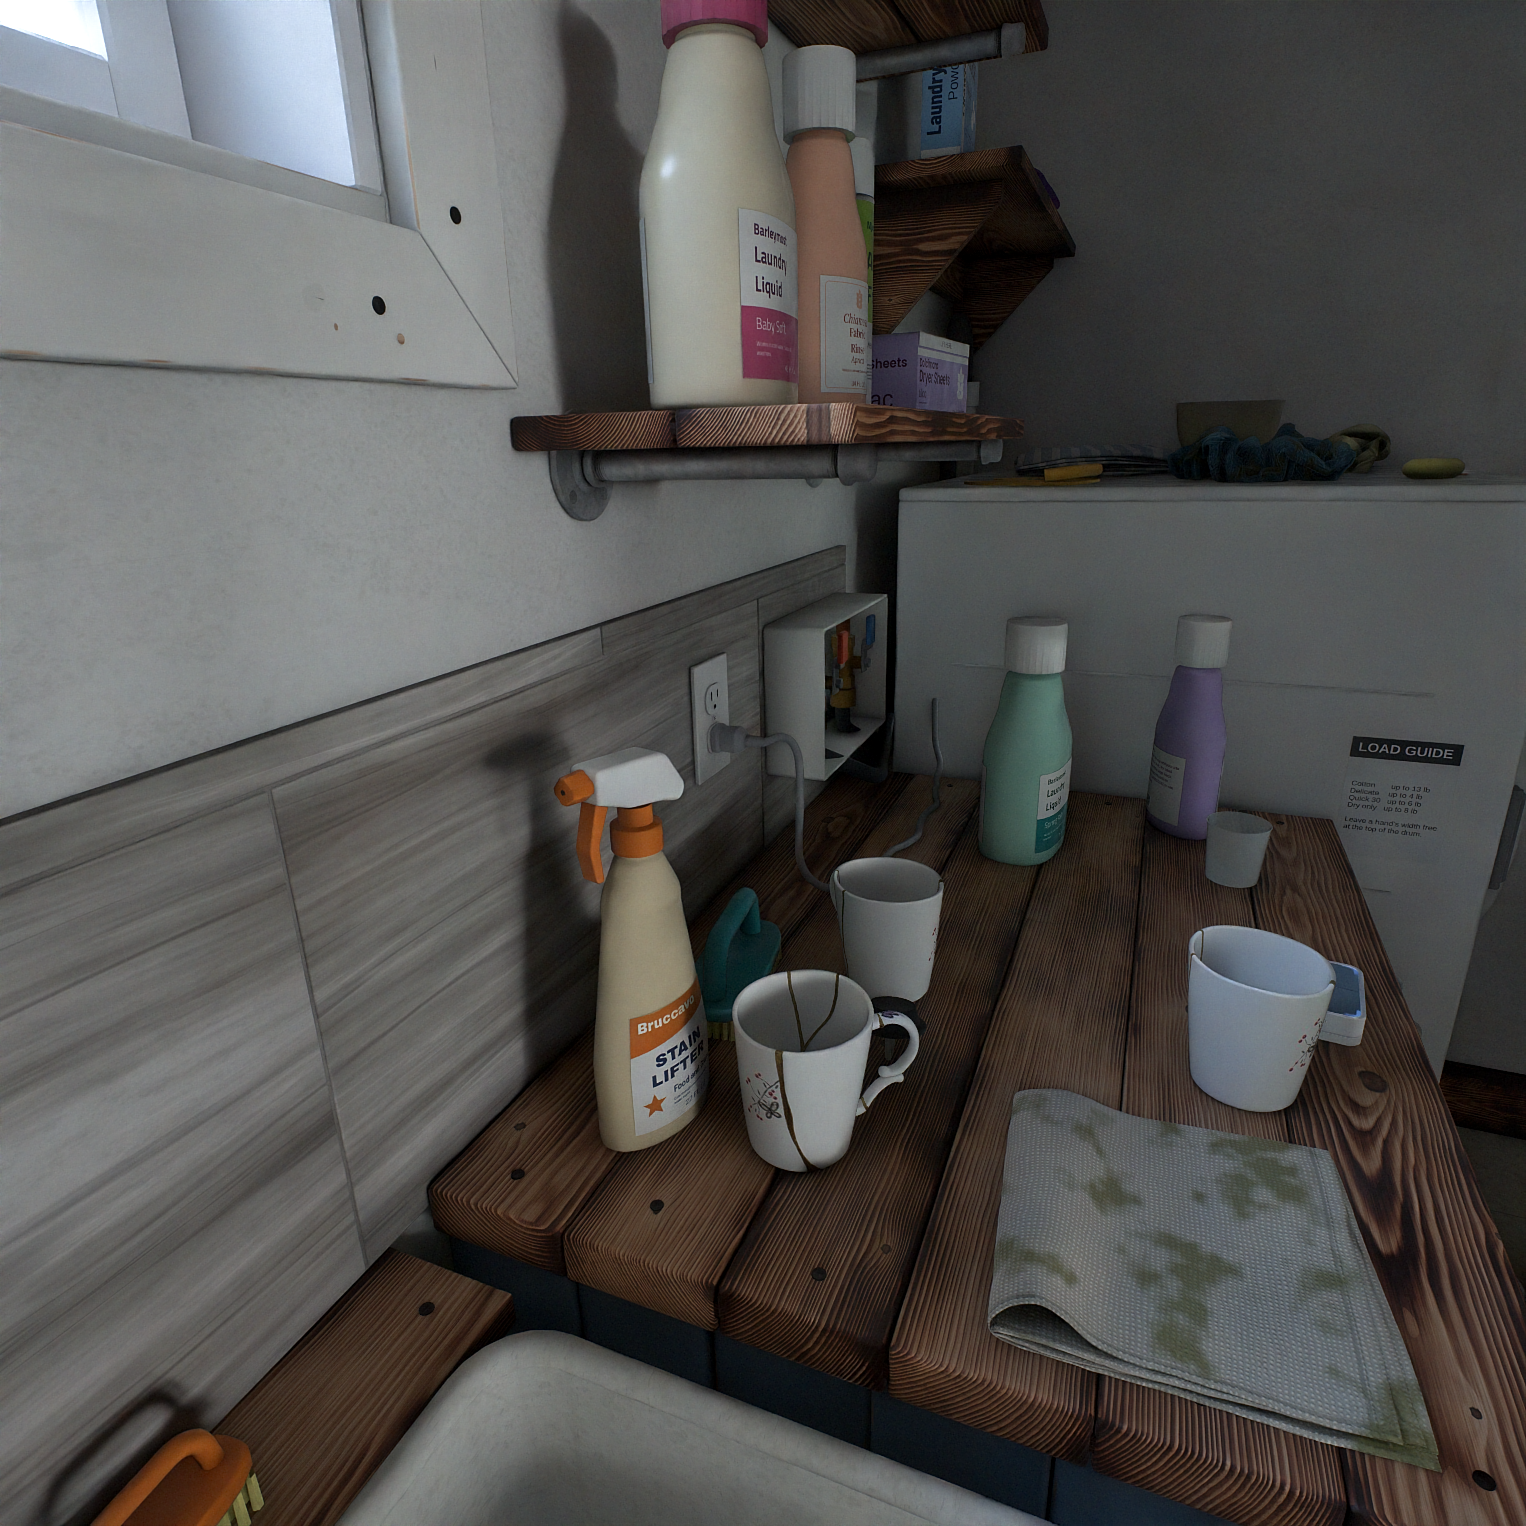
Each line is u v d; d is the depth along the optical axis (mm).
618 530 742
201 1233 447
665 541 814
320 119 477
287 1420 471
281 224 420
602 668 723
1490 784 1072
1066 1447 454
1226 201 1591
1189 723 1035
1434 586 1035
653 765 568
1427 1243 532
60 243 340
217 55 489
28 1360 379
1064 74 1624
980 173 1126
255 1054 465
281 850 468
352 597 505
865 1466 440
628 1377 486
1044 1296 473
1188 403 1513
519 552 631
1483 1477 413
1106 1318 481
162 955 414
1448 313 1523
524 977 670
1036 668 971
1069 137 1649
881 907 727
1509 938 1766
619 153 690
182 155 396
